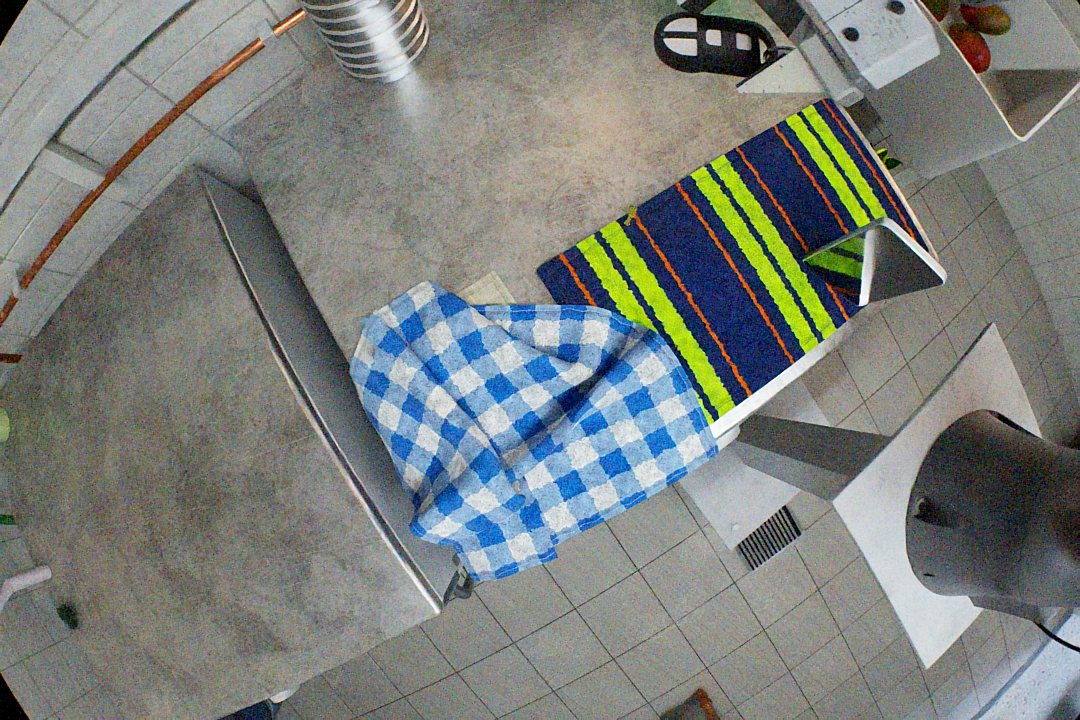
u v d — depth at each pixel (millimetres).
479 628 1472
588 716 1462
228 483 523
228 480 523
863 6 164
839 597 1476
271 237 705
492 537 510
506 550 509
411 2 447
